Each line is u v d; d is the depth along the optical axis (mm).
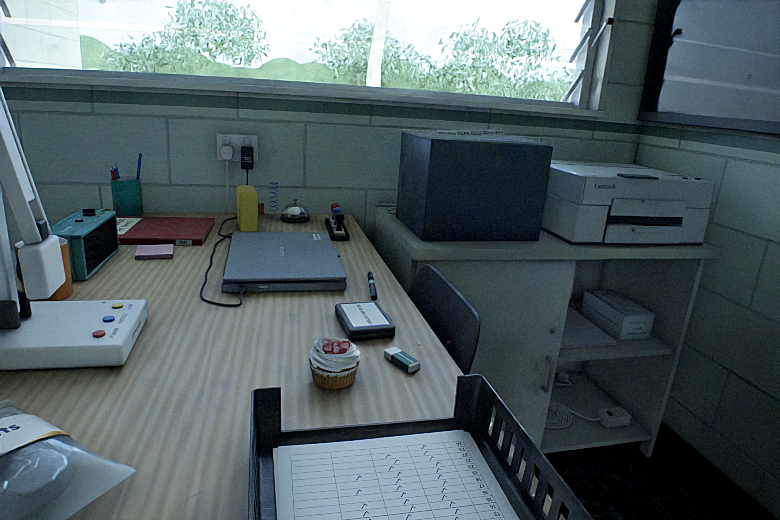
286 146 1559
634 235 1367
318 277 959
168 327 781
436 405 629
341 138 1589
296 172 1591
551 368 1405
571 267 1356
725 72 1378
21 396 580
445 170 1235
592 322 1741
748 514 1381
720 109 1399
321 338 668
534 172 1295
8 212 1434
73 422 544
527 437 474
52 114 1384
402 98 1573
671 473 1615
